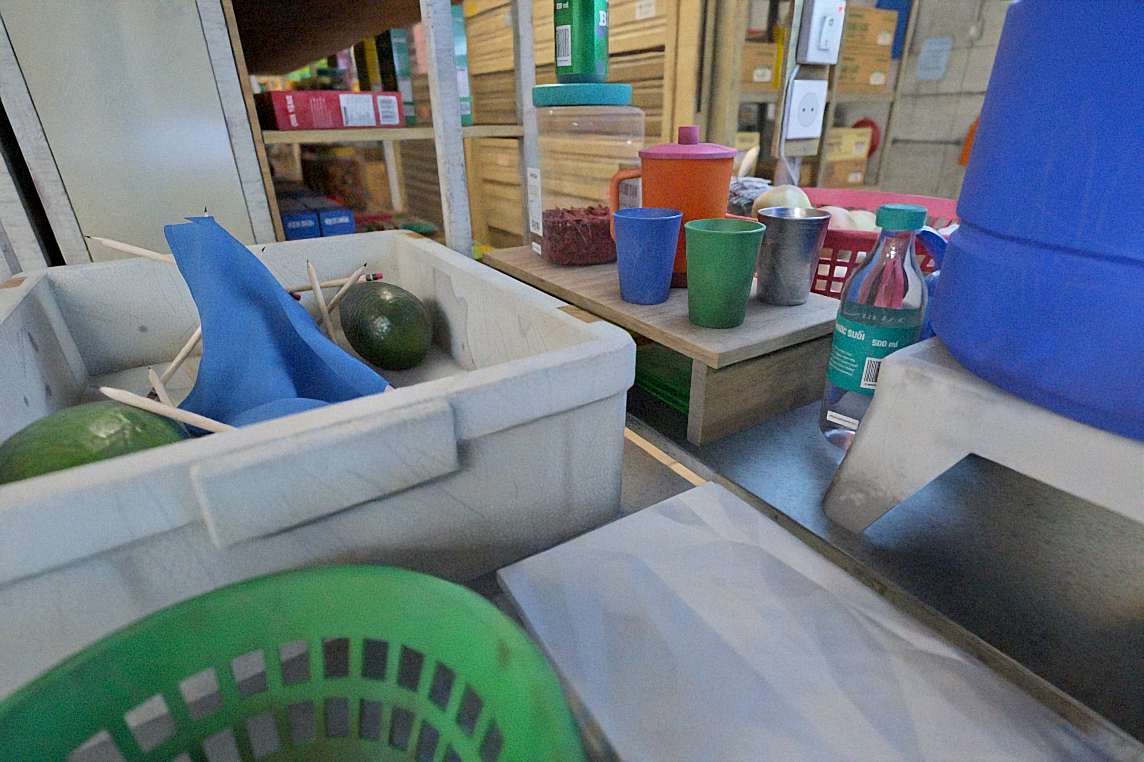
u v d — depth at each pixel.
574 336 0.415
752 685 0.271
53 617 0.249
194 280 0.529
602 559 0.351
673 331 0.512
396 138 0.997
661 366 0.638
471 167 3.459
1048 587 0.364
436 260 0.633
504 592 0.348
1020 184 0.297
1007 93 0.308
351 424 0.286
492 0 2.838
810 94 0.914
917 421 0.368
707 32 1.812
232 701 0.252
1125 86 0.246
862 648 0.289
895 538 0.408
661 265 0.565
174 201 0.861
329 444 0.276
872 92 2.585
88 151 0.791
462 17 1.040
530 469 0.369
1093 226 0.265
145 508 0.249
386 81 1.397
